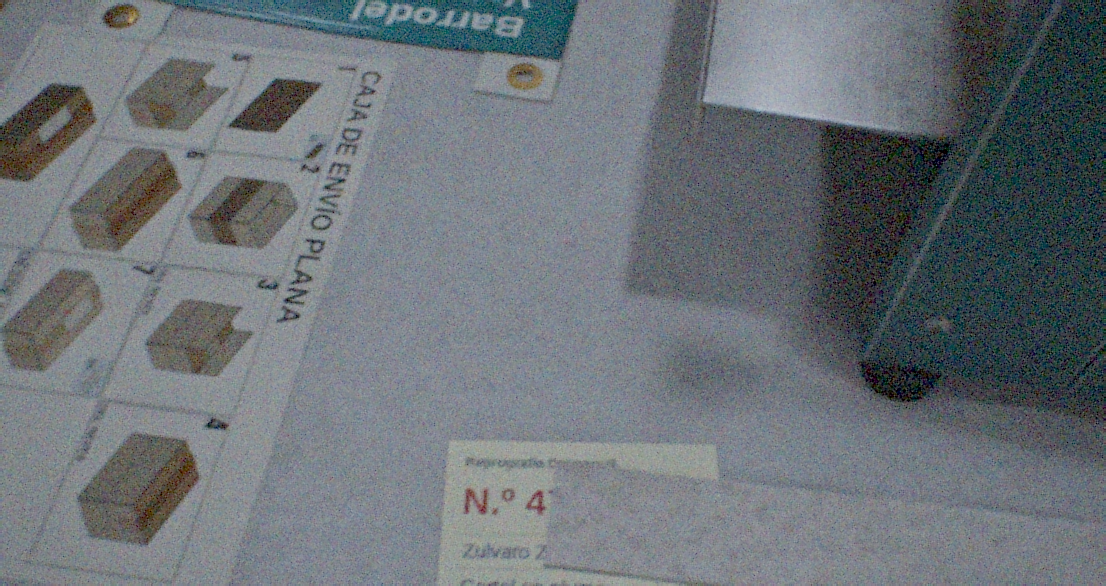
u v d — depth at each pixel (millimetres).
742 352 410
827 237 445
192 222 442
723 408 395
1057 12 245
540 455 381
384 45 510
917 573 353
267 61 501
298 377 399
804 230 447
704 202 455
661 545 356
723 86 323
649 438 387
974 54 334
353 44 510
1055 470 382
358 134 474
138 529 361
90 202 447
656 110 488
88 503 367
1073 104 267
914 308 356
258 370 400
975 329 359
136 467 375
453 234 442
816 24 341
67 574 351
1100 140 276
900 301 354
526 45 508
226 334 409
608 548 355
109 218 442
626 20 525
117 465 375
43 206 445
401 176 460
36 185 452
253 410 390
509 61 503
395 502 370
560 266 433
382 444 383
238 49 506
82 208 445
